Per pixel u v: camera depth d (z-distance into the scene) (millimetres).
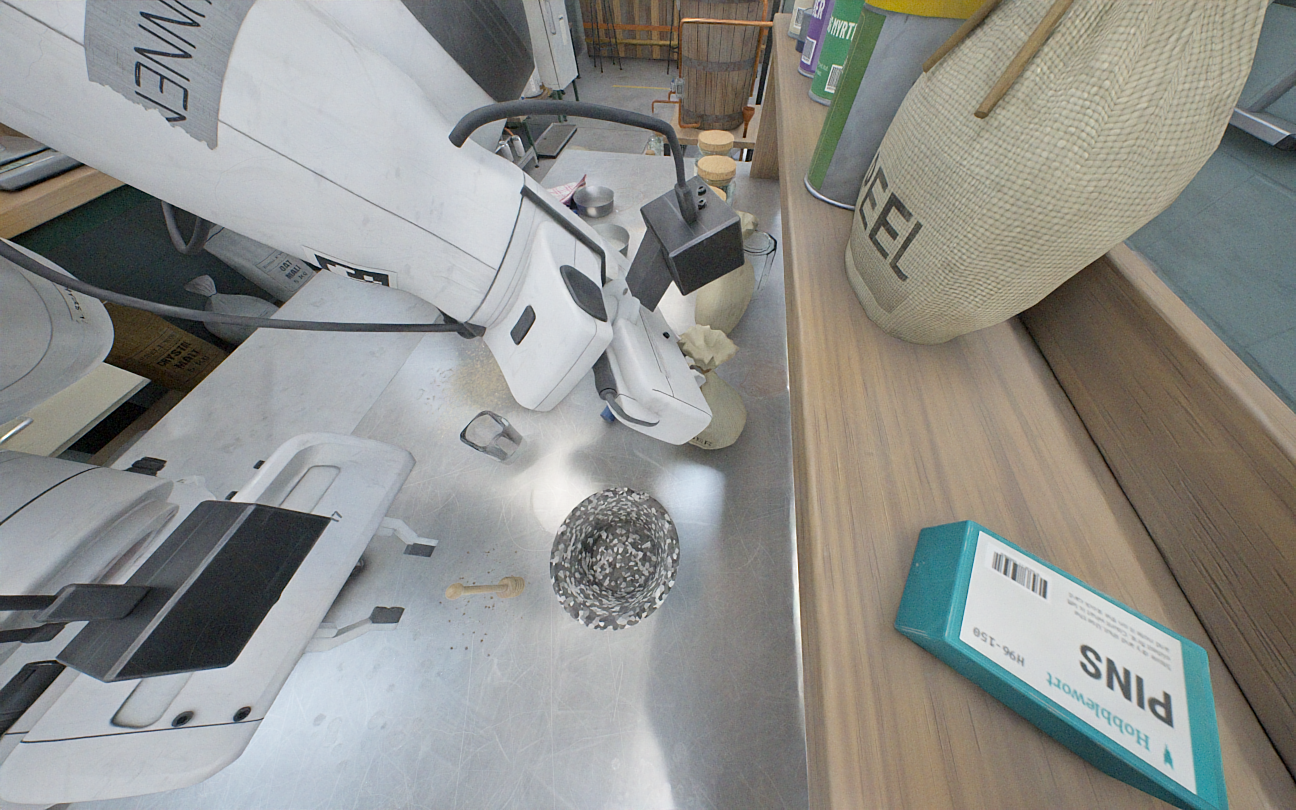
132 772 143
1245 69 80
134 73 73
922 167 122
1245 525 93
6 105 73
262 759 264
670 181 779
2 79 69
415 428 424
